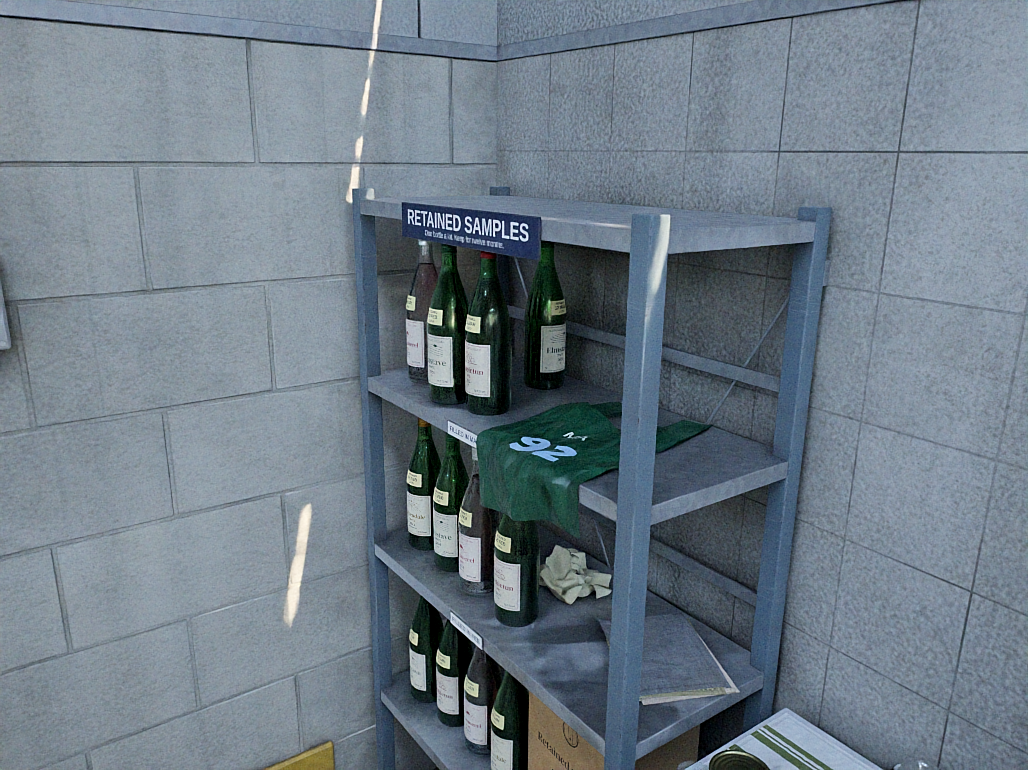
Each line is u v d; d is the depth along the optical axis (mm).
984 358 1073
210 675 1784
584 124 1639
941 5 1048
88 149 1410
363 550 1944
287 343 1708
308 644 1915
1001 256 1036
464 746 1785
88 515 1554
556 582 1637
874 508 1240
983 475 1098
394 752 2042
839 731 1359
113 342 1507
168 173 1495
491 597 1635
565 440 1359
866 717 1311
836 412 1268
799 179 1258
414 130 1765
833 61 1181
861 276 1198
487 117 1865
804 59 1219
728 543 1497
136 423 1566
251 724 1875
